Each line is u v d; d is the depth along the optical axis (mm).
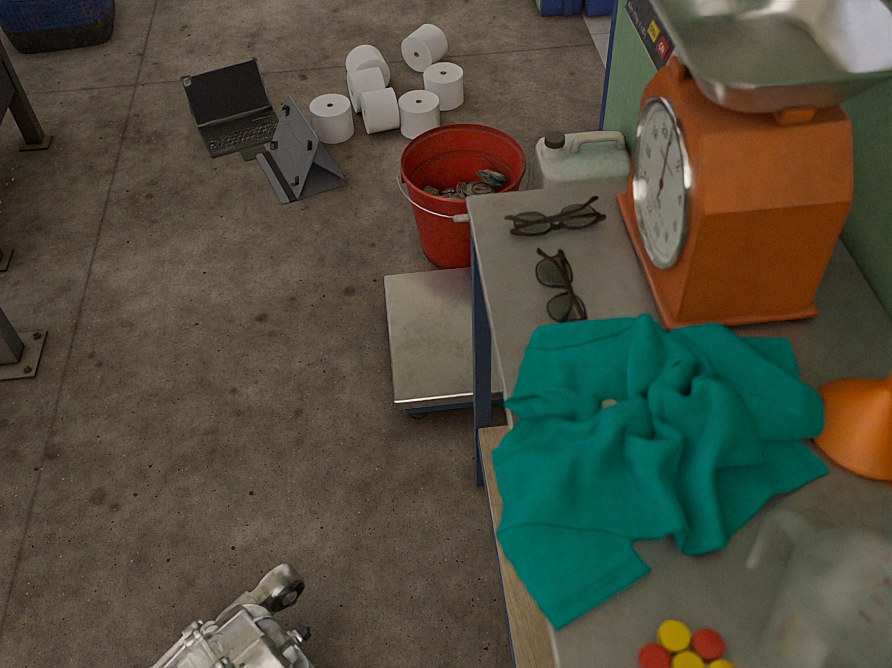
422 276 2084
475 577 1664
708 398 904
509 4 3181
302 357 2057
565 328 1033
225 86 2714
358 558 1700
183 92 2856
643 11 1471
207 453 1880
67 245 2359
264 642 1315
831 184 925
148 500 1805
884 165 1054
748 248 967
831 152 920
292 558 1704
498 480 937
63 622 1631
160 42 3082
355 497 1793
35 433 1933
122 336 2123
